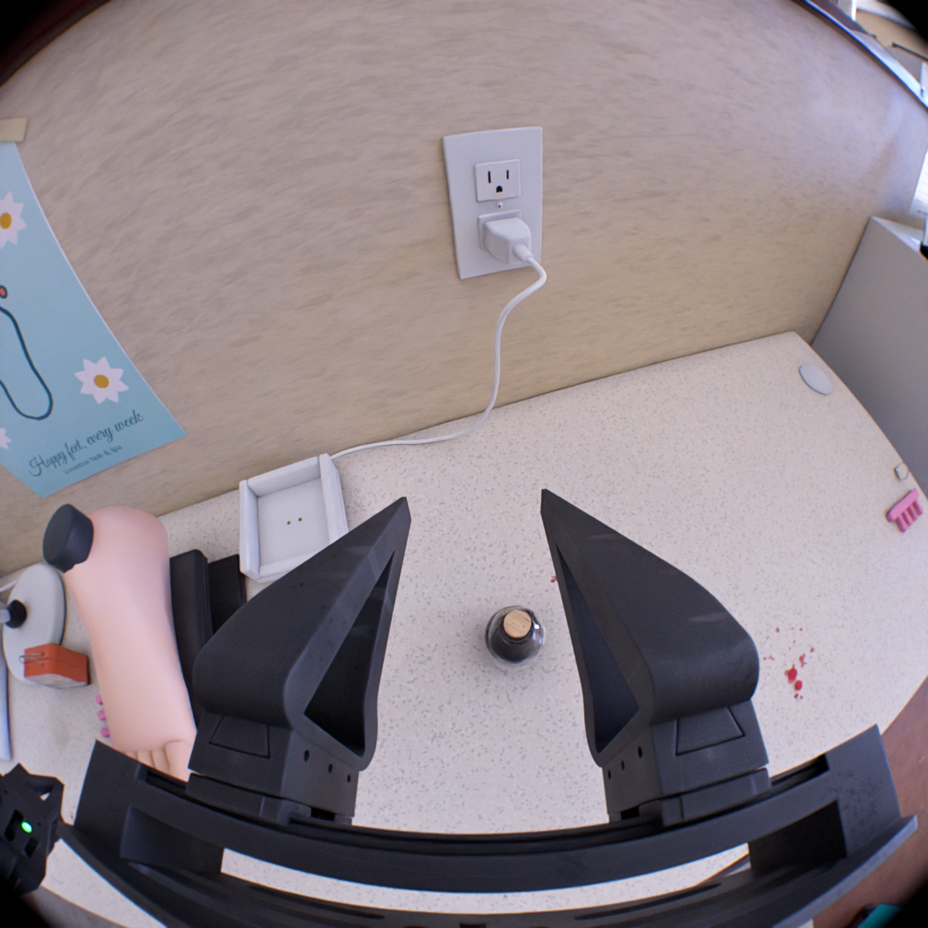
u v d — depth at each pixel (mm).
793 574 298
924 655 210
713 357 461
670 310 396
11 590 340
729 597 299
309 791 53
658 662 52
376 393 374
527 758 250
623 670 62
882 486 329
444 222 262
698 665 50
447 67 170
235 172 184
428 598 329
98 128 115
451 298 317
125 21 68
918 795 380
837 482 343
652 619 61
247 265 237
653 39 161
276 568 330
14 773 72
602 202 276
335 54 146
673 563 324
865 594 269
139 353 249
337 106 174
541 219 274
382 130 195
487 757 253
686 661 51
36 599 308
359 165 210
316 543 350
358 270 272
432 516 372
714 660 50
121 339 233
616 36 161
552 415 426
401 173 223
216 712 55
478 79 181
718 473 368
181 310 241
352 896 185
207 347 273
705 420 406
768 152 246
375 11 129
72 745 232
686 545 331
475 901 183
